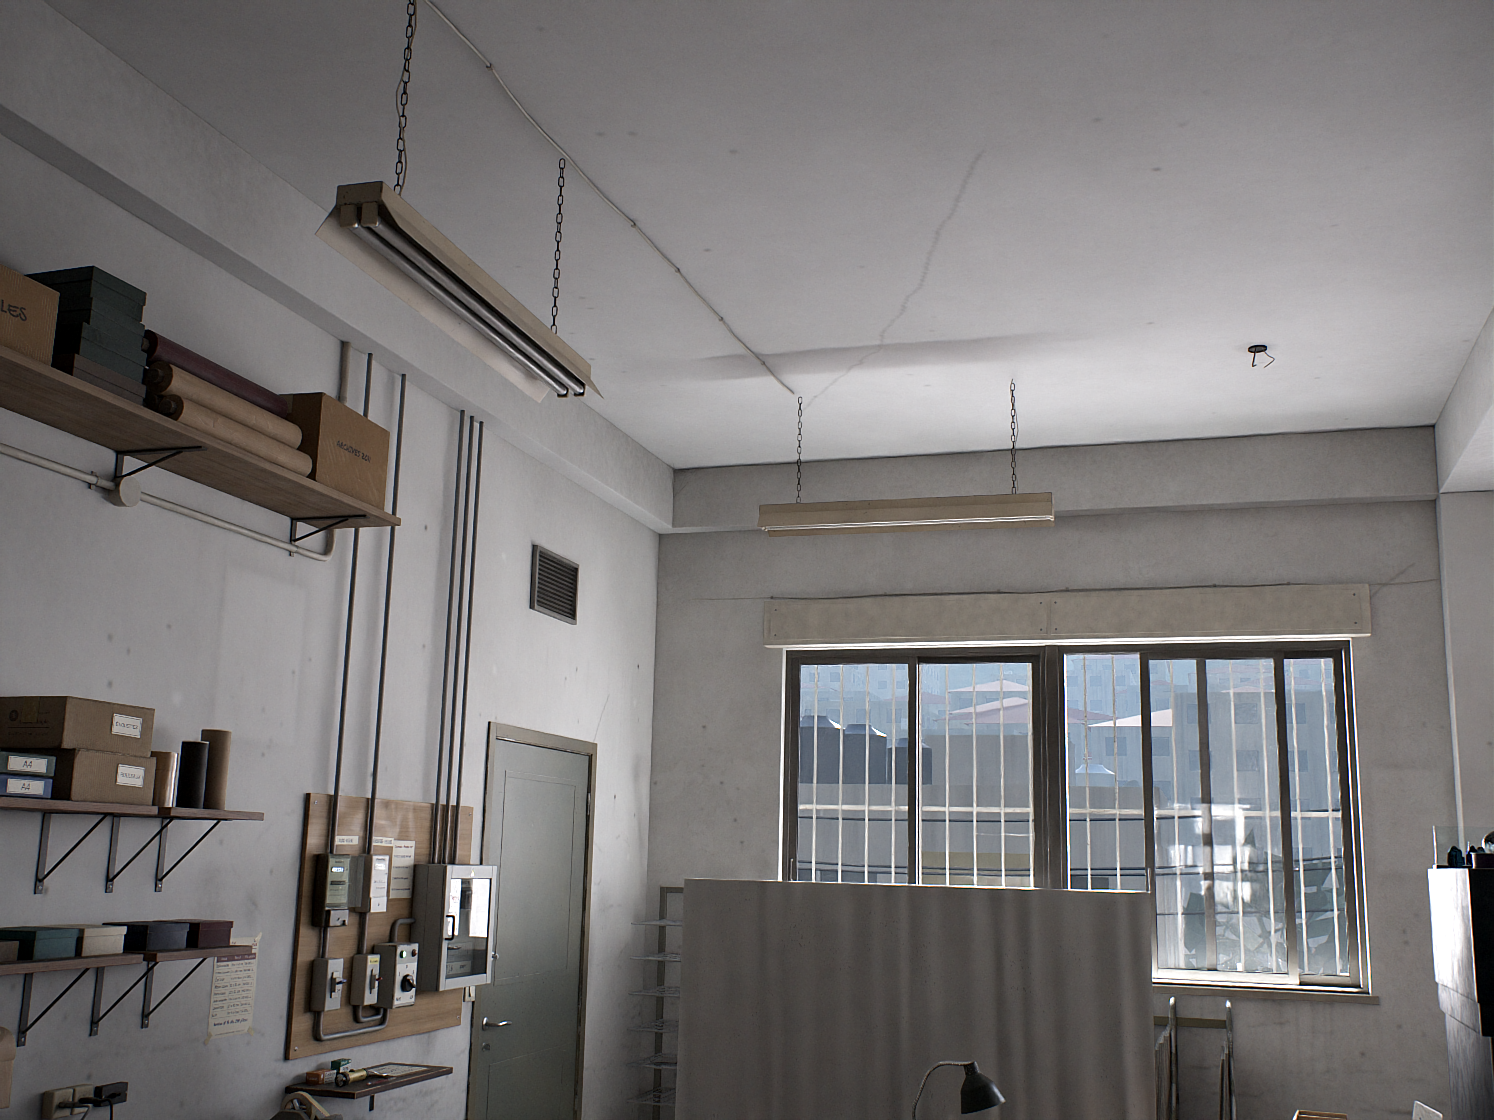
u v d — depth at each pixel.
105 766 3.563
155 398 3.815
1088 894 4.426
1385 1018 6.439
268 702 4.582
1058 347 5.852
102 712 3.568
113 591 3.948
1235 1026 6.614
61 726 3.453
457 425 5.816
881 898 4.578
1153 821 6.958
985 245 4.907
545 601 6.504
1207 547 7.053
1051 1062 4.360
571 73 3.894
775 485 7.656
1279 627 6.796
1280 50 3.697
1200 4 3.510
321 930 4.779
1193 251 4.911
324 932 4.774
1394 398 6.369
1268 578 6.941
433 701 5.559
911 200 4.588
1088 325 5.606
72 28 3.708
